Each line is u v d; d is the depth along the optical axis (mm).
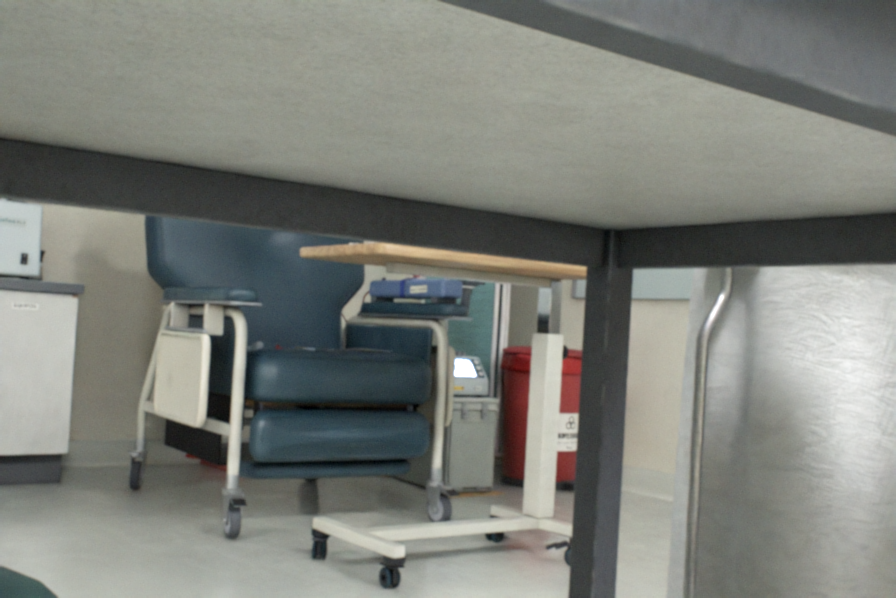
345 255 2471
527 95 494
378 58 443
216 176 804
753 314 1119
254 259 3577
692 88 462
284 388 2919
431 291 3315
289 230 846
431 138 619
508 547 2961
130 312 4135
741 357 1146
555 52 417
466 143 629
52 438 3523
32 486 3505
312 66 463
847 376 1058
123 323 4119
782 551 1065
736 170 668
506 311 4474
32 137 702
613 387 1056
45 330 3504
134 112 593
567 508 3703
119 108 584
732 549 1130
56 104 583
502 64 440
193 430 3303
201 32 418
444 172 749
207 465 4234
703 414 1122
